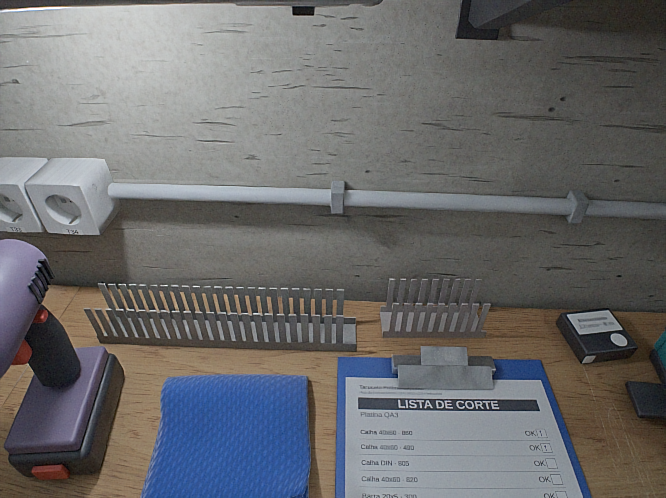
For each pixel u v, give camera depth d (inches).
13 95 16.73
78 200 17.29
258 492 14.55
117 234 21.13
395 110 16.22
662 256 19.71
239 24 14.61
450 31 14.30
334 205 17.99
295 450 15.45
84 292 22.22
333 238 20.38
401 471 15.22
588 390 17.73
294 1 9.18
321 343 19.10
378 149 17.30
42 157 18.53
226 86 16.05
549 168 17.28
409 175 17.96
